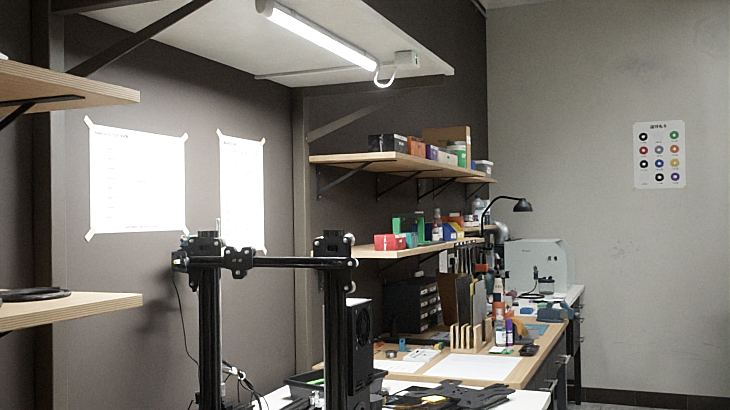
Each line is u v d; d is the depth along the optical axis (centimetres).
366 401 146.6
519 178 472.7
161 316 155.0
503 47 477.2
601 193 453.1
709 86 430.1
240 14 135.5
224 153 179.3
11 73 83.3
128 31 147.0
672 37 438.0
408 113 319.9
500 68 477.9
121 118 144.5
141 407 148.4
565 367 310.3
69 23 131.9
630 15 447.2
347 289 134.9
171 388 157.8
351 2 129.2
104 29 140.4
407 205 315.9
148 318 151.0
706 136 430.5
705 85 430.9
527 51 471.2
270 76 192.0
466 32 428.1
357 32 150.2
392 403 175.1
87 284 134.8
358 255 214.9
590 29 456.2
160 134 156.0
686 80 434.9
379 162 229.3
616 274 449.4
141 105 150.3
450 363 222.2
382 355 236.9
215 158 175.7
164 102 157.5
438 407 154.3
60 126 123.4
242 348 185.6
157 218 154.2
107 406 139.1
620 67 449.3
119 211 143.2
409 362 224.3
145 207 150.6
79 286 132.9
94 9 120.7
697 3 432.8
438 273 295.3
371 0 279.1
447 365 219.4
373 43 160.0
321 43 146.5
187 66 165.7
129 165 146.2
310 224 224.5
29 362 121.8
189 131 165.9
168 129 158.6
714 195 428.7
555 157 464.0
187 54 165.8
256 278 192.9
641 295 443.8
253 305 191.2
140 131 149.8
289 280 210.6
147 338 150.6
